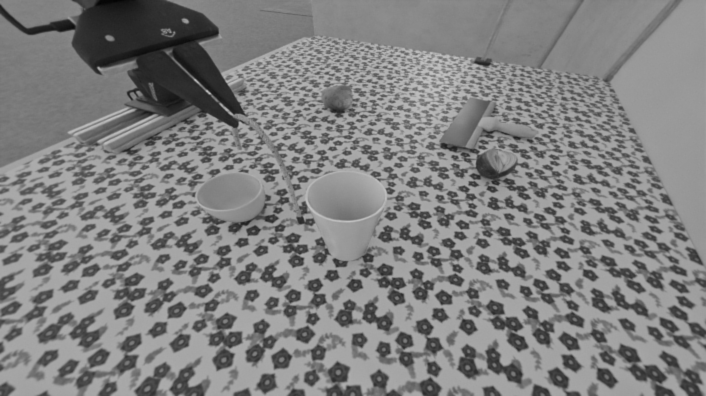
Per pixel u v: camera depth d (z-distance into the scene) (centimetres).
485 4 182.6
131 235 39.4
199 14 26.5
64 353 28.5
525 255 39.3
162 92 58.7
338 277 35.8
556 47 182.3
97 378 27.1
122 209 42.9
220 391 26.7
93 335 29.8
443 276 36.4
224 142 56.9
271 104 69.7
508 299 34.4
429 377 28.1
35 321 30.7
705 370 29.4
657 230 43.6
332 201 33.5
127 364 28.0
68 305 32.0
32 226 39.9
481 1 182.0
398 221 43.1
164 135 58.0
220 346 29.5
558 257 39.2
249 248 38.5
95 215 41.8
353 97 74.2
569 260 38.9
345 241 29.7
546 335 31.5
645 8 96.6
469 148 56.0
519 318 32.8
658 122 59.9
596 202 47.7
